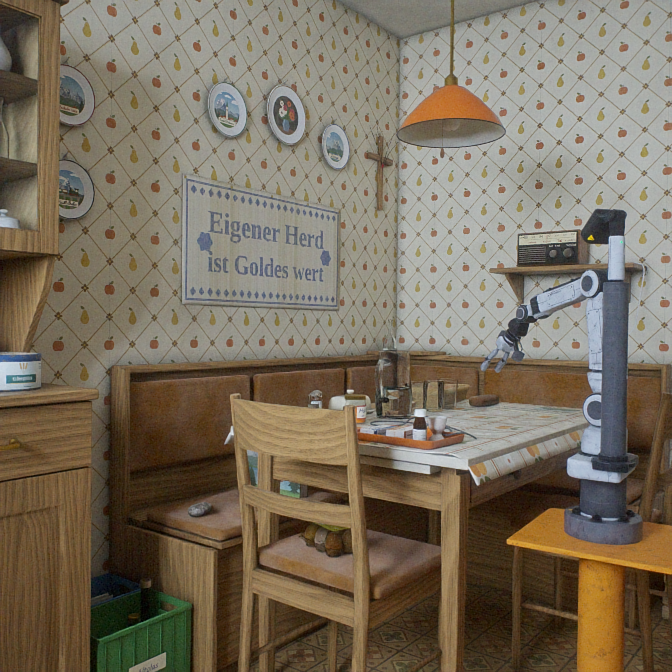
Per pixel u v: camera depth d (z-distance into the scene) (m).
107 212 2.234
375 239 3.432
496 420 2.209
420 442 1.666
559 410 2.455
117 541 2.227
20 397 1.563
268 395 2.755
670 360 2.812
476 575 2.850
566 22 3.061
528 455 1.804
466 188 3.355
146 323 2.362
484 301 3.301
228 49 2.635
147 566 2.136
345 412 1.501
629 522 1.563
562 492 2.576
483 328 3.304
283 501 1.627
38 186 1.747
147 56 2.345
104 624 1.980
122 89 2.270
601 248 2.974
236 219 2.679
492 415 2.333
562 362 3.016
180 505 2.252
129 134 2.294
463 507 1.656
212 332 2.598
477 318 3.323
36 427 1.607
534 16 3.148
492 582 2.808
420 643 2.315
